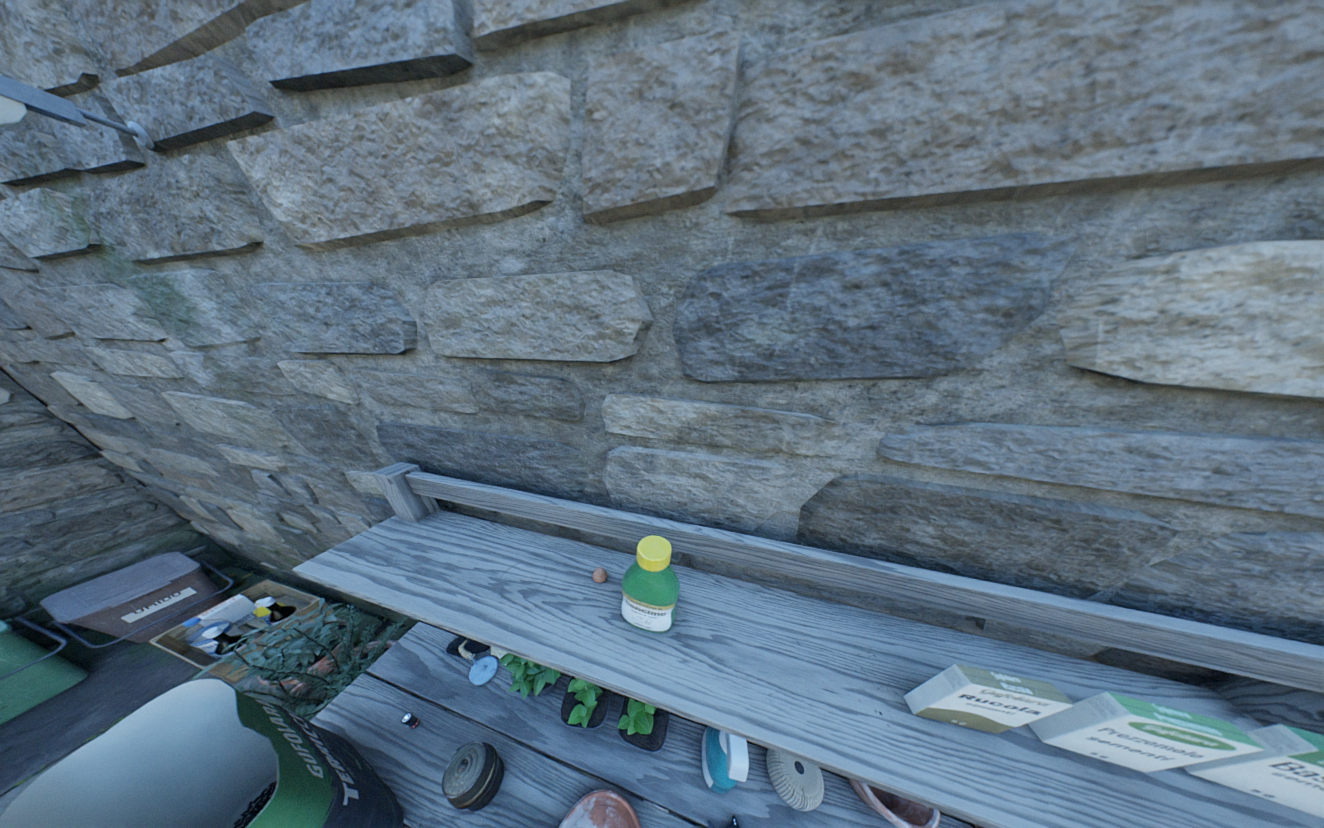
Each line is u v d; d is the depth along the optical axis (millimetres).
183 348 568
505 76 216
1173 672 317
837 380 270
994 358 230
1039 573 304
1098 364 209
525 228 277
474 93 227
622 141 216
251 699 325
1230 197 164
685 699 274
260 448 713
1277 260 164
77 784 260
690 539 364
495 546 467
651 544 290
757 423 307
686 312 272
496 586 392
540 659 305
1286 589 248
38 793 241
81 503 1109
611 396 343
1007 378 235
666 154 213
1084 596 303
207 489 1020
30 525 1031
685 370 302
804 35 176
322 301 385
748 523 387
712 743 400
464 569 419
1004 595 280
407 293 354
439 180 268
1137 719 209
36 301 625
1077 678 304
